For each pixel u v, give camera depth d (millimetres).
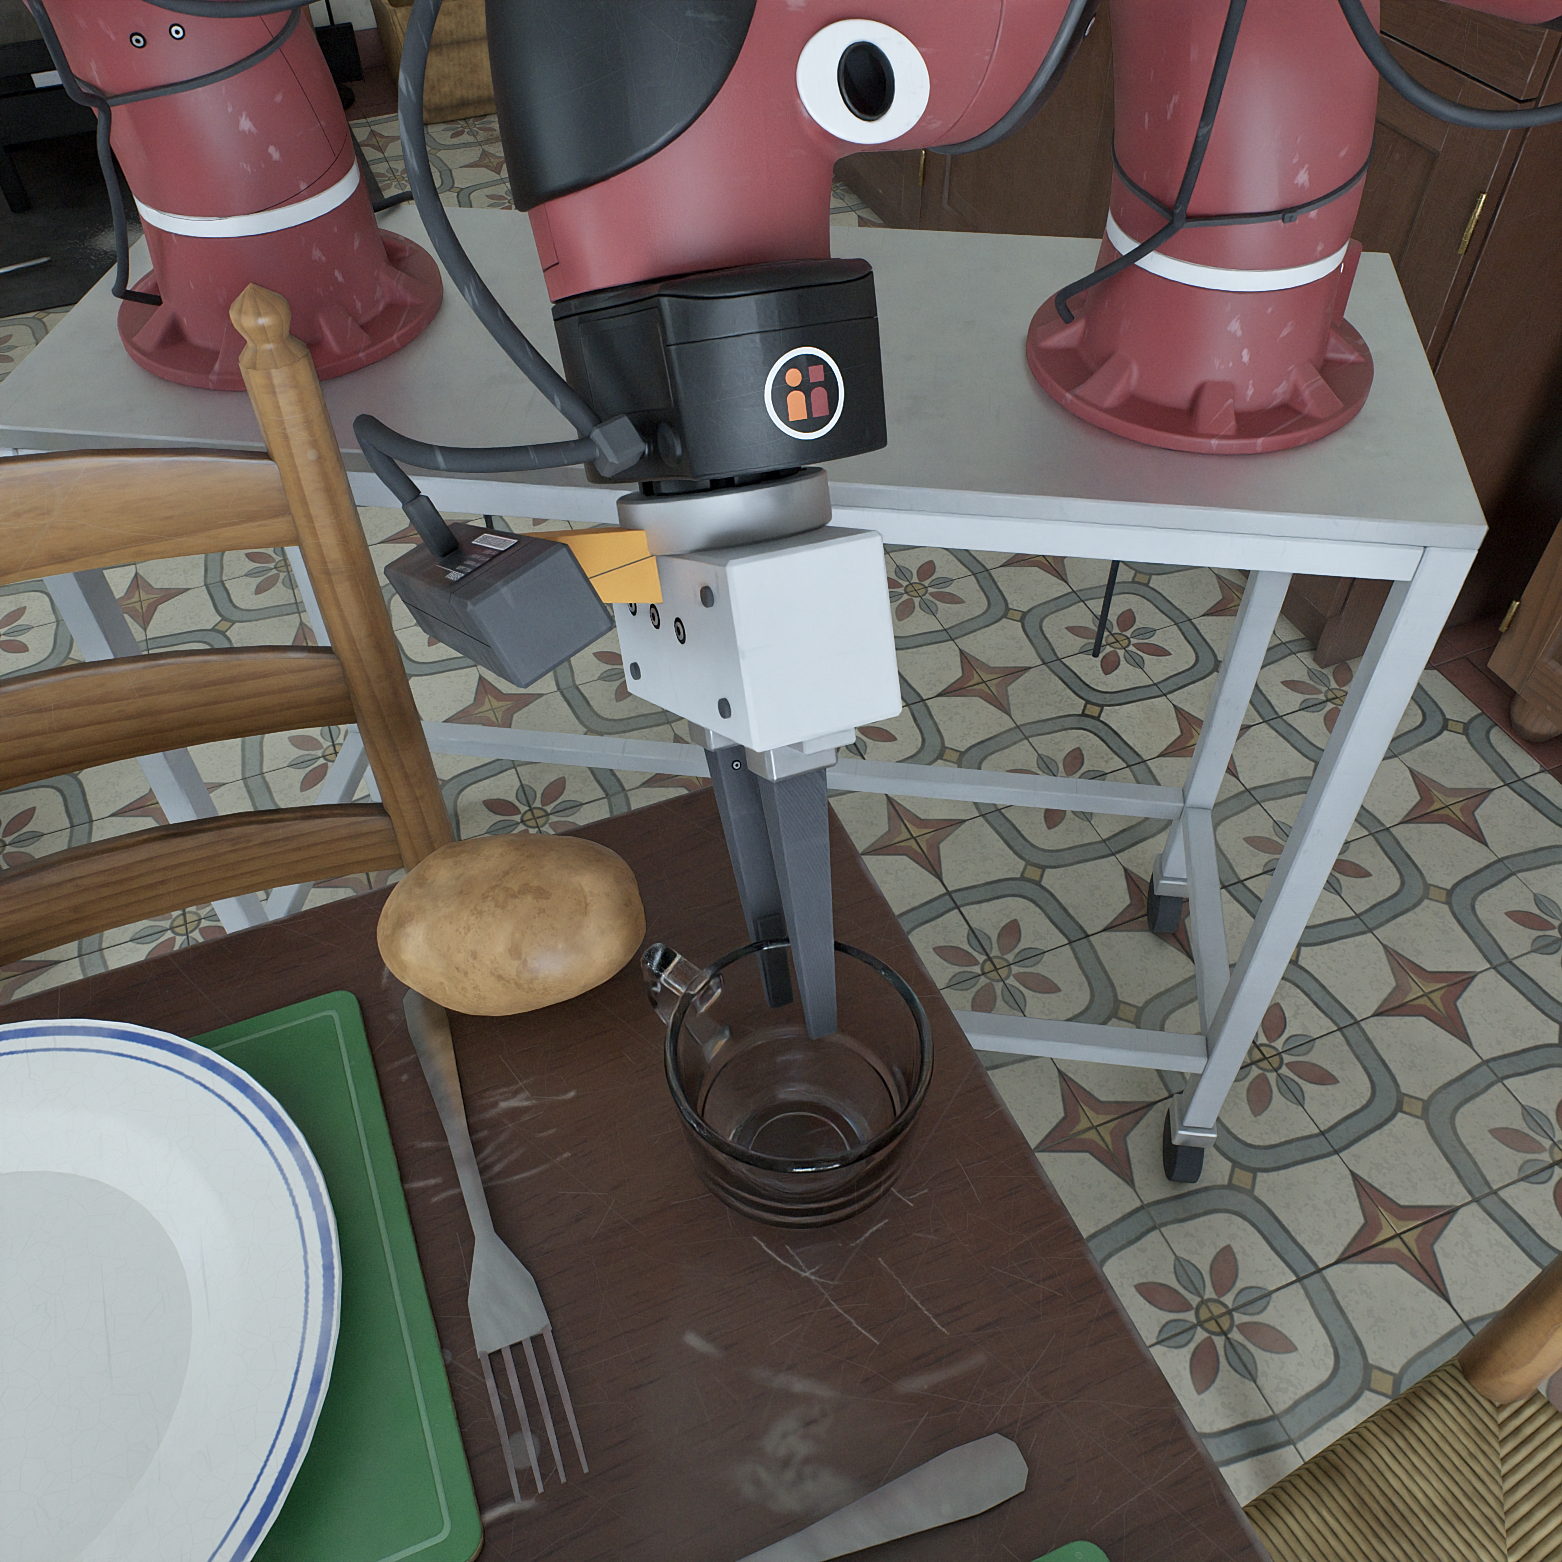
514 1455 422
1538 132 1267
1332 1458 717
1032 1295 454
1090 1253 464
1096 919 1496
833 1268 461
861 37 365
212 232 805
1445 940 1471
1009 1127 496
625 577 396
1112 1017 1411
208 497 655
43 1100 483
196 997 539
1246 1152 1306
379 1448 418
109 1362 433
